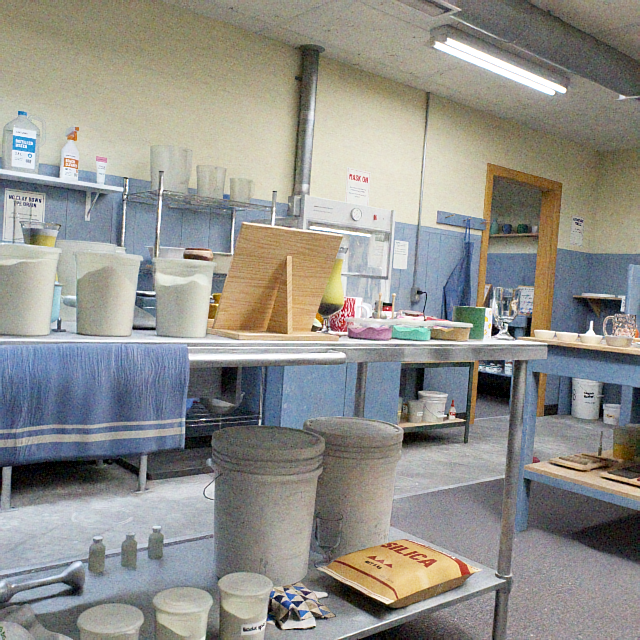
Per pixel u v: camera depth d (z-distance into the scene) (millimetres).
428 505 3436
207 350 1288
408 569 1825
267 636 1584
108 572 1868
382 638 2076
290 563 1857
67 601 1687
